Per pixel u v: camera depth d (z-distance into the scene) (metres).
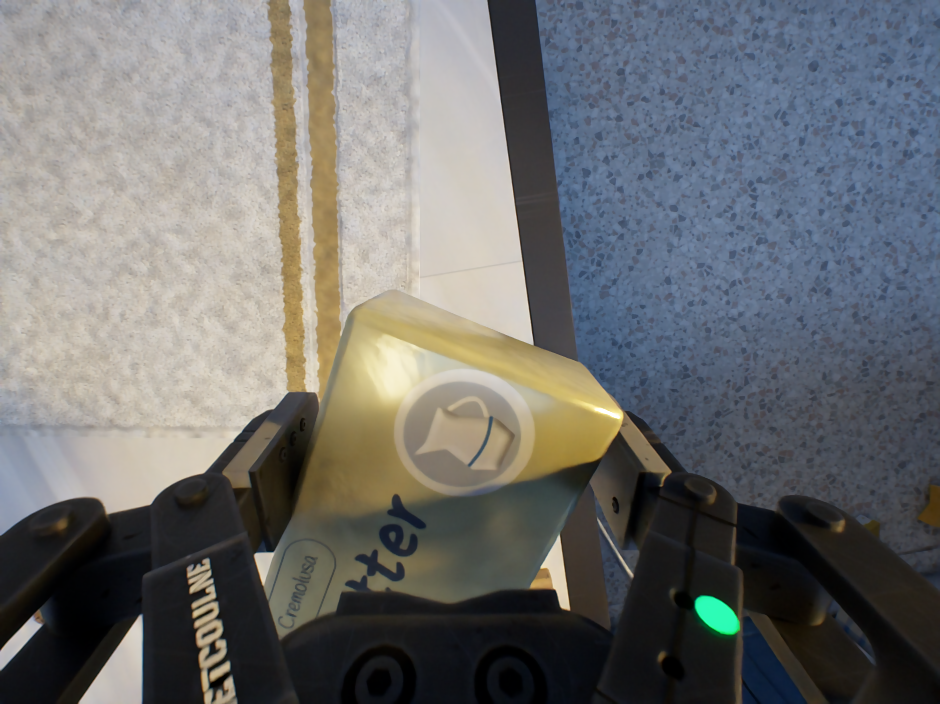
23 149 0.256
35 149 0.256
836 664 0.066
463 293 0.276
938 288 1.093
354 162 0.259
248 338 0.275
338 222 0.264
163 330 0.273
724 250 1.073
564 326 0.283
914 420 1.147
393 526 0.095
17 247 0.265
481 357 0.084
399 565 0.099
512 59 0.257
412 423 0.087
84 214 0.262
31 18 0.245
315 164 0.259
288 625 0.106
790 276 1.085
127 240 0.265
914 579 0.058
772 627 0.072
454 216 0.268
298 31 0.248
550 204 0.271
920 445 1.158
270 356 0.277
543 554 0.096
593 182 1.045
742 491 1.173
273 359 0.277
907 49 1.007
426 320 0.095
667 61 1.005
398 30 0.248
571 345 0.285
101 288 0.269
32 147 0.256
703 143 1.034
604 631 0.052
